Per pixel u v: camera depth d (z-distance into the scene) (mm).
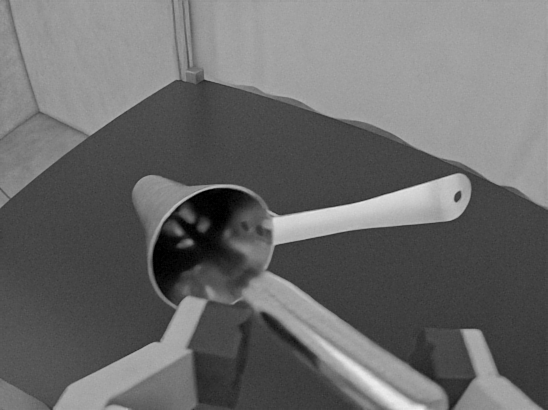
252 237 125
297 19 779
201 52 990
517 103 599
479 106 668
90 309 515
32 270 556
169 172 733
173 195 109
